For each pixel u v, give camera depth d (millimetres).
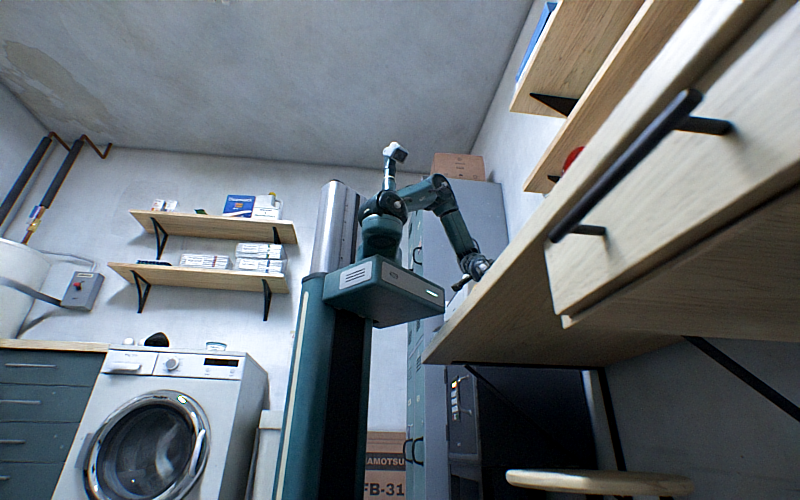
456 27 1965
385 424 2168
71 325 2214
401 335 2419
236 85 2320
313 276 1036
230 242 2576
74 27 2005
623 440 1026
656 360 934
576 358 1035
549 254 440
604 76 831
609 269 330
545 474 617
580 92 1299
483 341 890
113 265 2133
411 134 2660
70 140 2774
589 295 361
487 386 1076
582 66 1209
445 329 871
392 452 2025
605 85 852
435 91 2331
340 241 1122
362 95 2372
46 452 1541
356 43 2060
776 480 654
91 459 1422
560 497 1303
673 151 268
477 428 1126
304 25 1975
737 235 238
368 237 905
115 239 2490
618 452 1031
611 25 1088
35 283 2086
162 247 2498
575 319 408
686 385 844
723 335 439
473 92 2329
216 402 1602
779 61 202
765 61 209
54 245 2424
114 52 2131
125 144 2802
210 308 2356
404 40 2038
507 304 663
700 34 238
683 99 210
